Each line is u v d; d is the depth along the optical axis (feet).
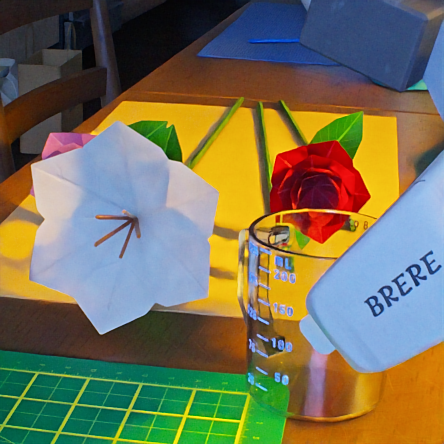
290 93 3.555
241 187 2.591
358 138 2.093
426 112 3.364
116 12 17.553
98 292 1.817
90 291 1.817
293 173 1.953
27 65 11.124
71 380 1.649
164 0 21.885
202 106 3.342
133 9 19.823
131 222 1.838
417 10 1.244
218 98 3.463
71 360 1.712
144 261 1.832
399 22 1.256
